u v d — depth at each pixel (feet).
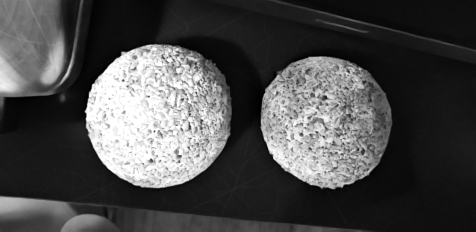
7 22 0.677
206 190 1.173
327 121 0.938
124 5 1.078
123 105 0.830
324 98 0.945
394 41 1.183
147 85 0.832
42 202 3.056
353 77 0.979
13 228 3.019
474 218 1.426
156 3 1.098
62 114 1.060
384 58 1.287
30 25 0.695
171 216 4.178
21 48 0.695
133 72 0.844
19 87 0.725
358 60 1.265
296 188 1.245
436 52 1.235
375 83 1.035
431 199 1.374
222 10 1.145
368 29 1.092
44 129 1.051
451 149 1.379
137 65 0.859
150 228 4.133
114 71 0.865
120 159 0.864
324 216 1.277
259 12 1.112
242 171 1.197
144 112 0.823
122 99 0.834
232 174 1.190
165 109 0.833
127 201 1.119
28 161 1.047
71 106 1.064
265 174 1.216
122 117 0.828
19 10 0.683
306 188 1.253
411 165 1.344
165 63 0.862
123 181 1.112
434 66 1.337
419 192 1.360
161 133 0.834
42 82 0.748
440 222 1.391
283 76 1.042
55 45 0.737
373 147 0.981
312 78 0.976
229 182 1.189
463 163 1.396
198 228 4.261
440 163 1.372
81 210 3.185
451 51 1.185
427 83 1.335
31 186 1.054
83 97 1.069
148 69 0.853
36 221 3.055
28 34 0.695
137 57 0.879
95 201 1.097
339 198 1.285
